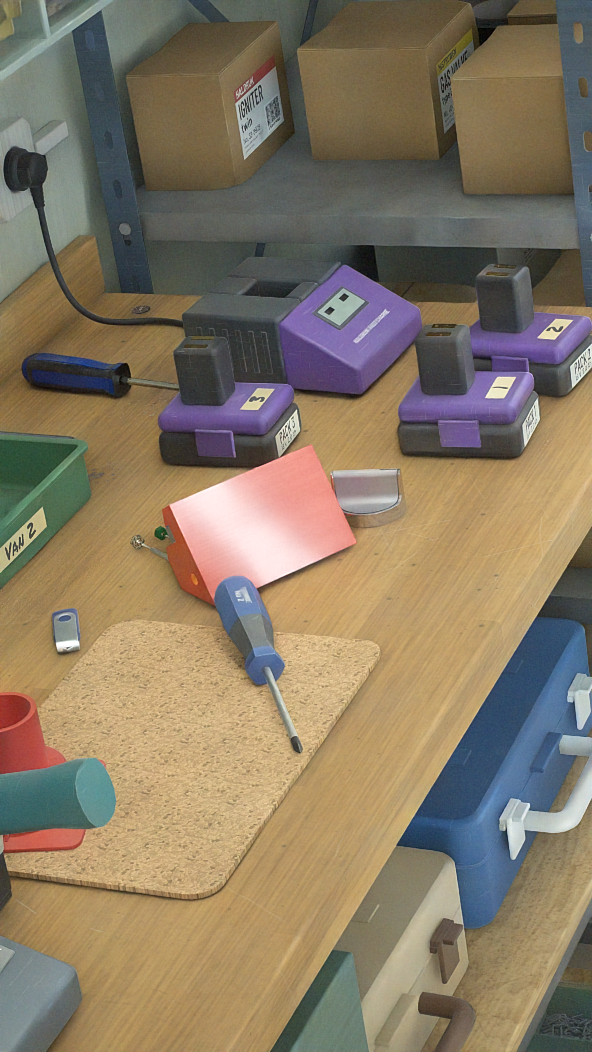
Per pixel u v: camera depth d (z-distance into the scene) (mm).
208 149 2500
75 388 2300
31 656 1894
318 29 2999
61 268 2430
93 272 2488
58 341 2421
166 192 2536
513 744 2209
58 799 1476
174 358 2117
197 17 2711
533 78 2329
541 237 2340
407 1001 1976
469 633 1832
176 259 2702
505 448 2059
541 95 2334
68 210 2484
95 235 2537
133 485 2124
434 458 2087
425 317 2345
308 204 2449
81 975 1541
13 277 2397
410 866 2072
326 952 1581
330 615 1884
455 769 2187
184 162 2516
